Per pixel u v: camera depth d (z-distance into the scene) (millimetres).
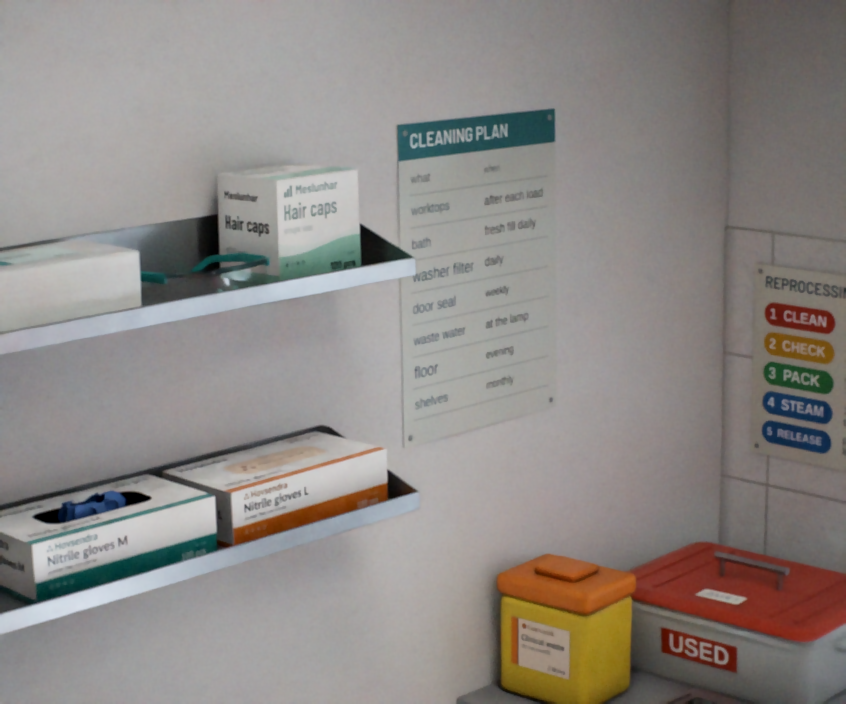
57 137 1957
